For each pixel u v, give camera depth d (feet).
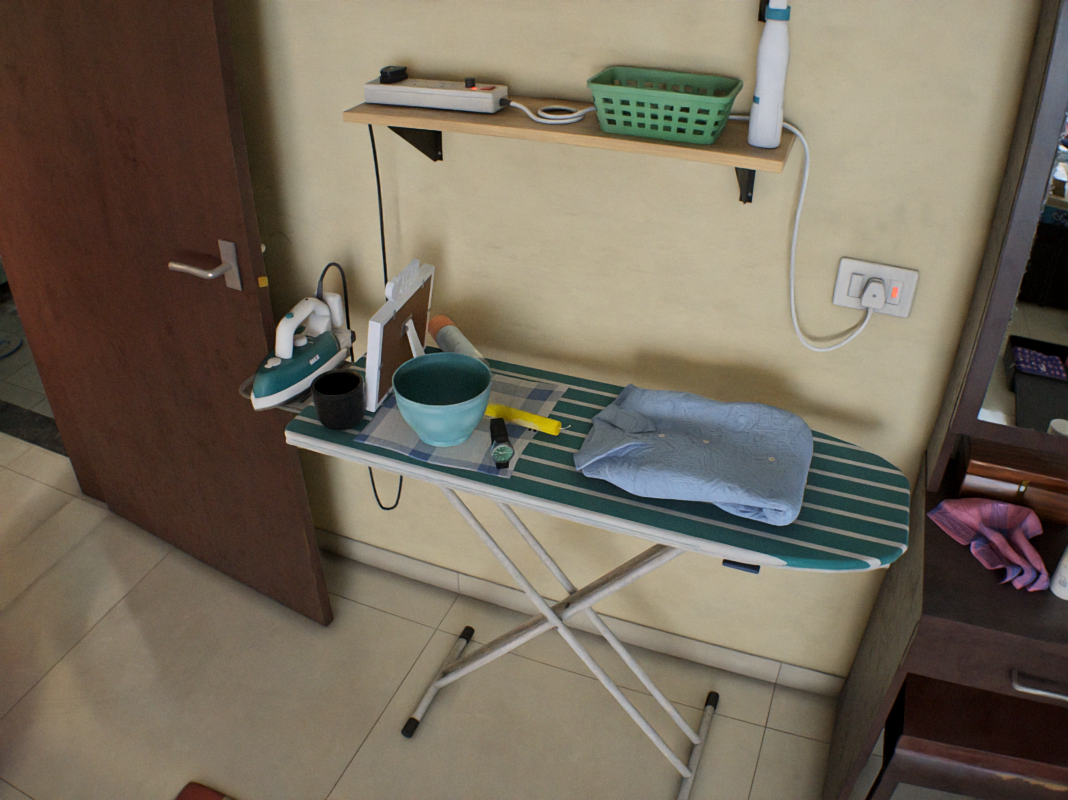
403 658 6.568
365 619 6.910
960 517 4.250
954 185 4.049
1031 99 3.415
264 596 7.096
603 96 3.931
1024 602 3.743
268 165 5.617
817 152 4.244
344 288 5.472
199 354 5.755
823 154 4.237
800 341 4.837
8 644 6.464
